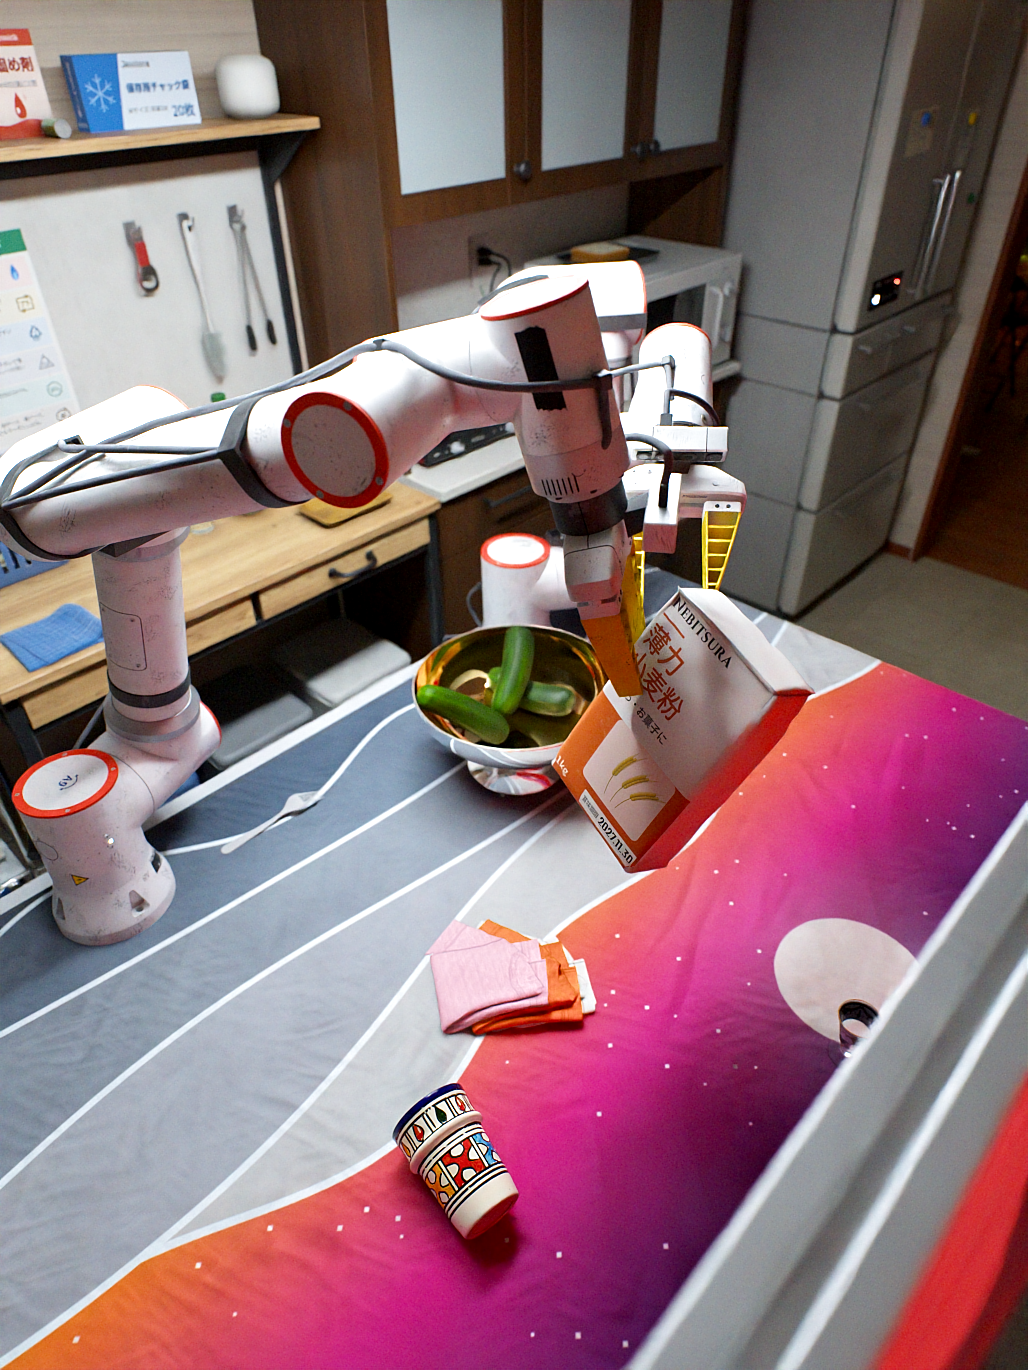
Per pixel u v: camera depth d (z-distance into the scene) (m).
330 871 1.207
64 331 1.652
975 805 1.289
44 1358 0.772
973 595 3.229
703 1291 0.214
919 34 2.060
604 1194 0.873
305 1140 0.919
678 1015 1.027
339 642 2.231
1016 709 2.705
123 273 1.685
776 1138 0.914
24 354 1.619
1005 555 3.460
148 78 1.492
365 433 0.562
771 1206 0.229
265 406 0.614
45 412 1.686
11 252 1.539
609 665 0.738
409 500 1.908
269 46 1.693
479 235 2.267
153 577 0.960
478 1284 0.813
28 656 1.450
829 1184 0.233
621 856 0.796
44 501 0.726
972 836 1.241
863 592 3.256
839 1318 0.210
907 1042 0.265
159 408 0.890
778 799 1.305
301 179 1.800
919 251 2.546
